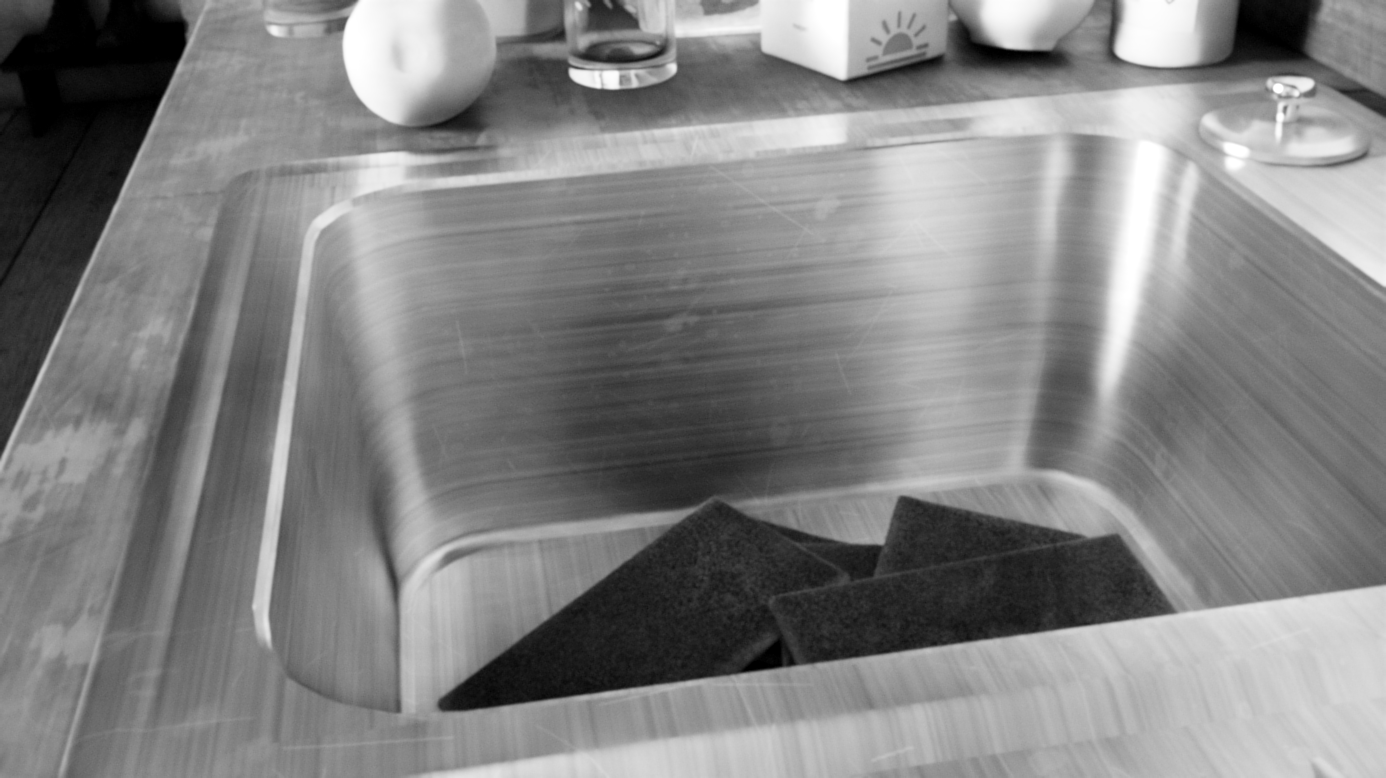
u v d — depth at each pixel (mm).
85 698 338
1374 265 520
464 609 648
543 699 567
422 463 664
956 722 326
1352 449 524
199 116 719
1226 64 739
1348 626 347
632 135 660
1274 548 576
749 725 324
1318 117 633
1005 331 696
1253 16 788
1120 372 686
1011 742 324
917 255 673
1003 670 337
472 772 314
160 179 644
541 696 568
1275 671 336
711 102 712
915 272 676
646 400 680
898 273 675
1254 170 603
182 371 475
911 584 573
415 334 644
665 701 332
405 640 628
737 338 675
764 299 669
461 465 676
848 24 720
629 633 587
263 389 466
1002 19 734
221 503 409
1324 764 316
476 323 651
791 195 651
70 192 3178
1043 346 700
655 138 657
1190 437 636
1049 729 326
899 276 675
